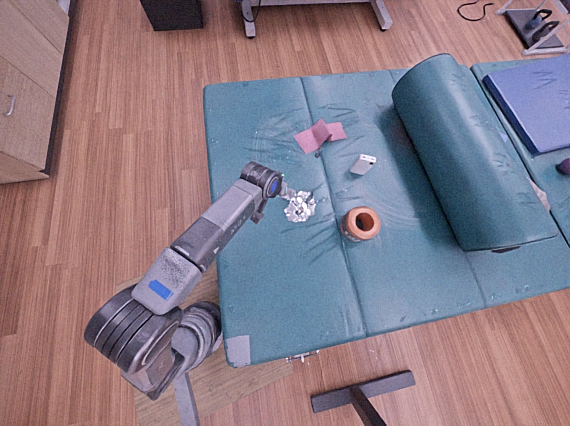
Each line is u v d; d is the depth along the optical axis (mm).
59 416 1009
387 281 766
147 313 242
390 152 930
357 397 1002
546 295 1351
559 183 947
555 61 1072
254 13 1936
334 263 771
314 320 712
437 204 873
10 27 1184
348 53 1868
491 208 650
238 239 775
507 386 1182
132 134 1483
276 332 694
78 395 1038
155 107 1562
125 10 1835
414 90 815
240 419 1056
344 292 744
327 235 799
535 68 1069
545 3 2321
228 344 677
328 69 1794
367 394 1091
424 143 809
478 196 672
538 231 597
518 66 1084
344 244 800
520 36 2115
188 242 277
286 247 775
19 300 1139
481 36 2070
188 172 1428
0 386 1026
